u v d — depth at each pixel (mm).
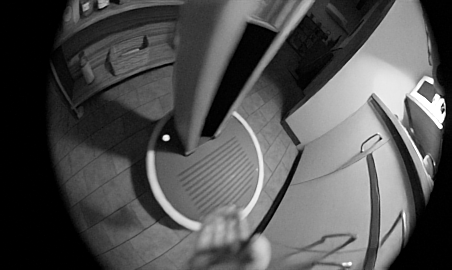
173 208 261
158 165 306
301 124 1014
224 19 89
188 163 370
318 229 262
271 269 210
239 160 479
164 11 551
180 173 336
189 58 144
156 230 290
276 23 151
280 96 1437
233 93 327
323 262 110
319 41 1794
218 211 121
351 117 642
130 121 478
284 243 311
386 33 267
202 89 155
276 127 1107
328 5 2284
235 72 297
